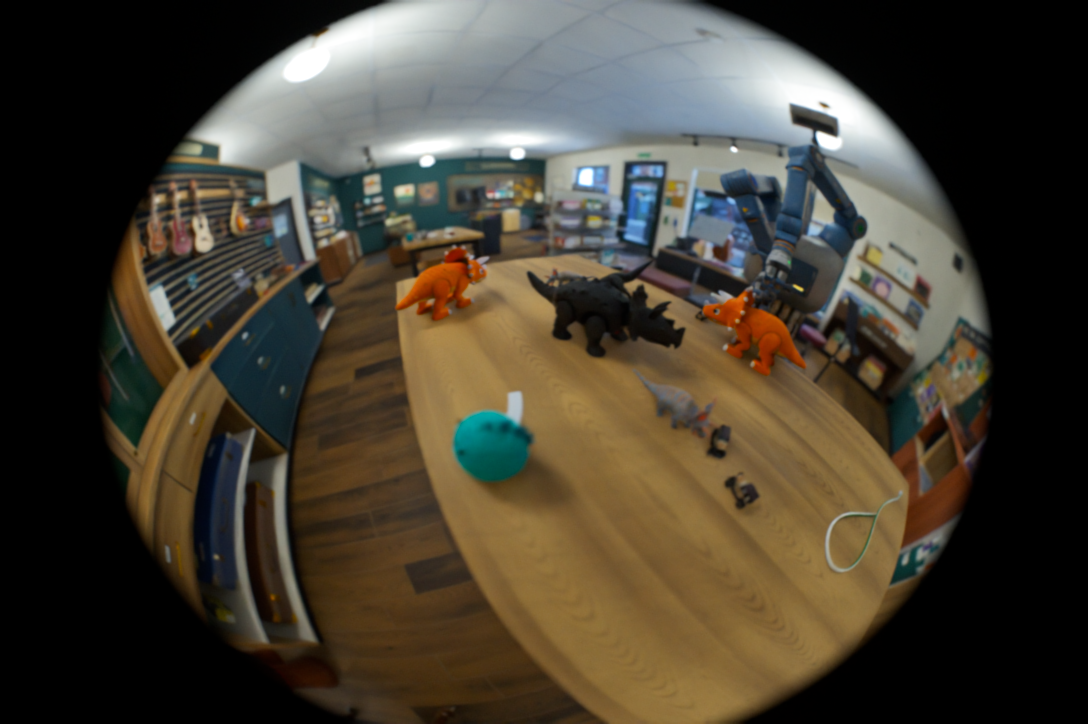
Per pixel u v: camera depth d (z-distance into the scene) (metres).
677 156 2.946
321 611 0.344
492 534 0.228
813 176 0.233
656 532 0.226
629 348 0.518
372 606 0.475
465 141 3.405
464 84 1.059
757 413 0.368
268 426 0.806
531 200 6.903
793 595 0.098
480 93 1.337
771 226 0.519
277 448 0.846
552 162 5.849
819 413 0.353
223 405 0.538
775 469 0.271
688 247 3.701
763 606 0.106
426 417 0.357
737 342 0.549
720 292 0.536
